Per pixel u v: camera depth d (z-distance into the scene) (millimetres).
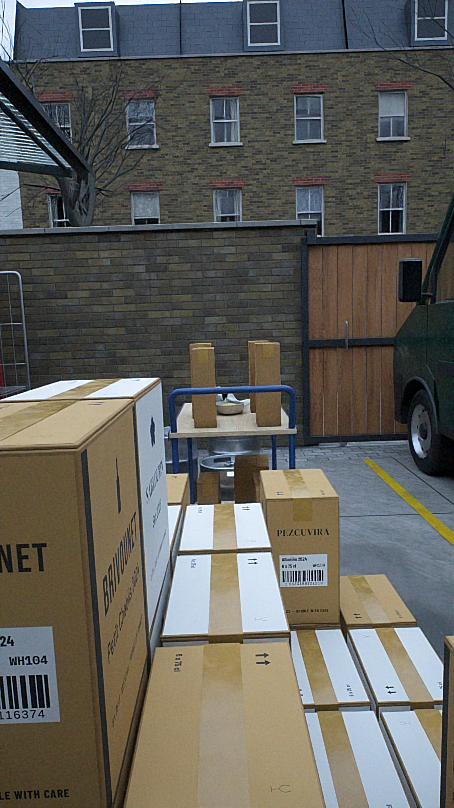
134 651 610
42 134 3162
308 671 1181
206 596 849
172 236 5252
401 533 3174
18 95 2726
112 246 5261
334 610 1361
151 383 859
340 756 946
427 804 847
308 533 1332
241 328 5385
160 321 5369
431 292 4041
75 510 415
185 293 5332
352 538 3125
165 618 789
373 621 1370
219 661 681
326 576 1348
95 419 519
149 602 755
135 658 615
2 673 434
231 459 3738
